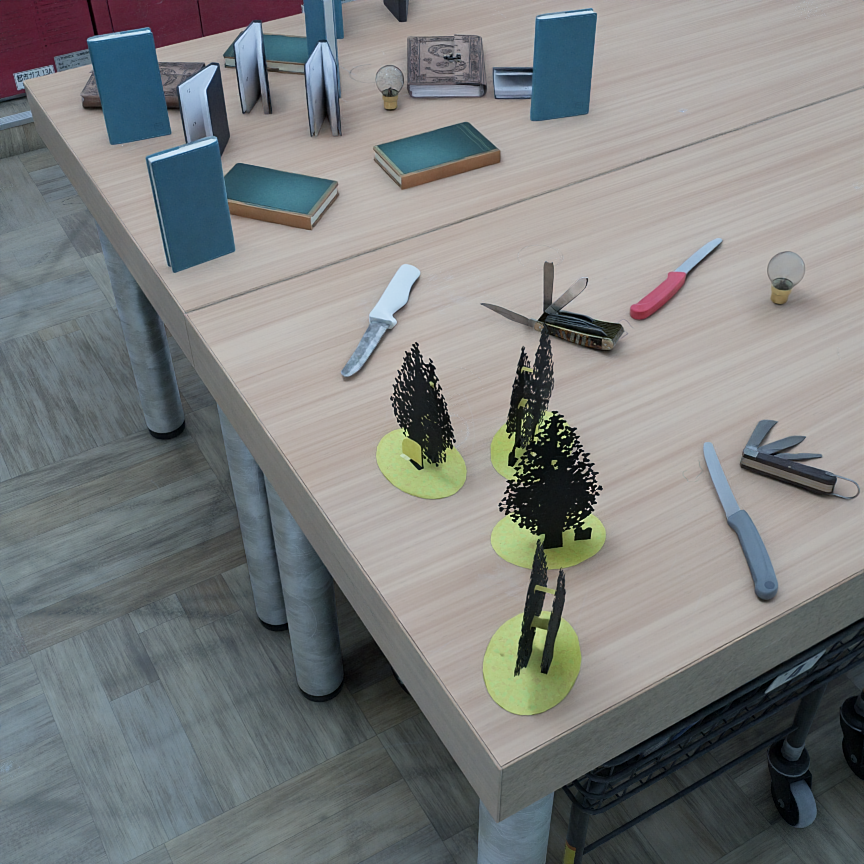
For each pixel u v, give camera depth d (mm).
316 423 1292
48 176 3183
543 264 1515
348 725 1897
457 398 1321
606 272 1501
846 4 2112
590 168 1693
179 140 1763
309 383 1343
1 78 3229
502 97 1854
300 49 1945
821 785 1811
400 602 1106
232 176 1645
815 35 2017
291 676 1969
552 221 1590
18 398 2503
